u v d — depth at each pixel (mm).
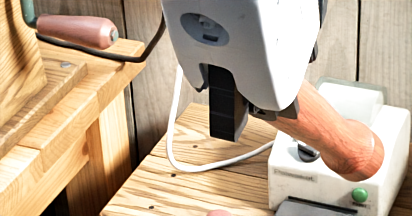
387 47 1108
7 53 1015
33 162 1021
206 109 1208
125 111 1303
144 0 1206
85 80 1140
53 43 1210
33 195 1121
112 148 1232
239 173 1102
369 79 1136
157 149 1144
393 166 997
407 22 1083
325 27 1126
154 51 1237
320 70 1156
